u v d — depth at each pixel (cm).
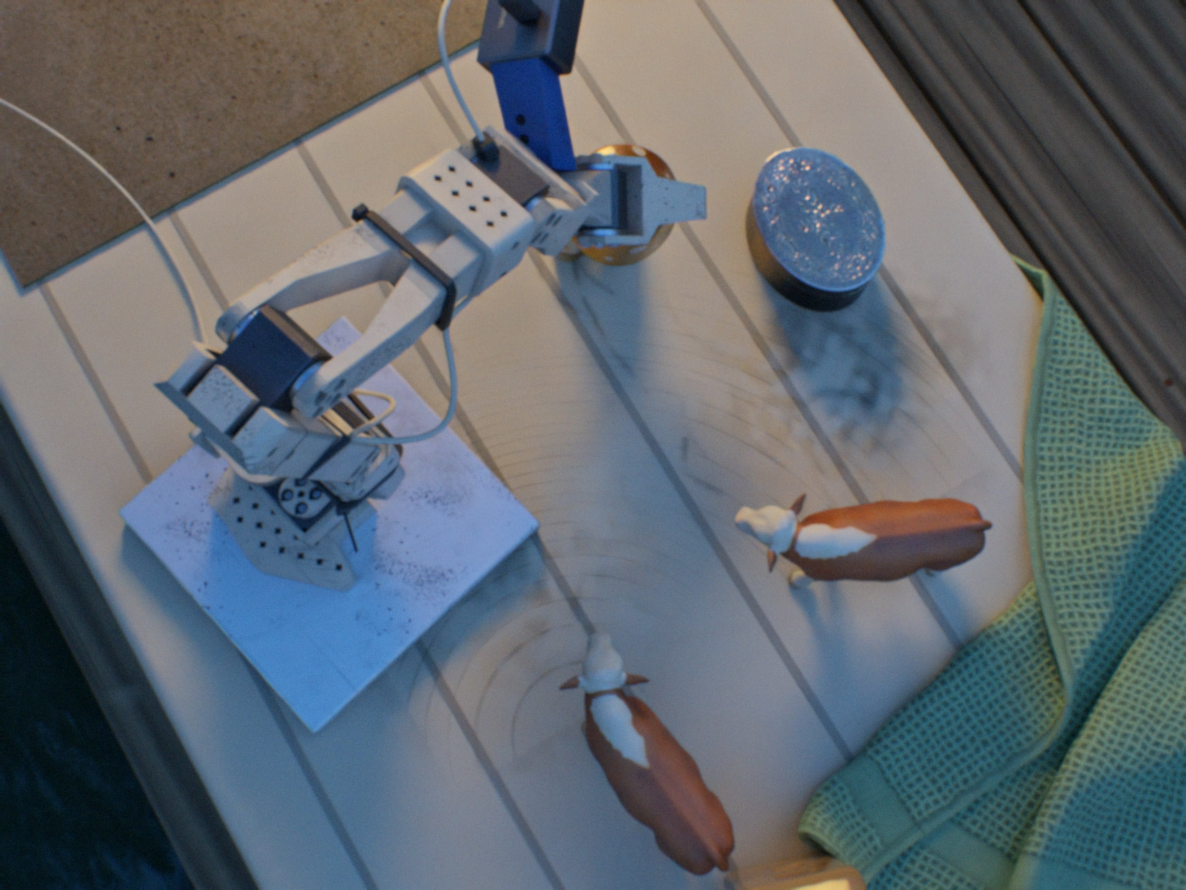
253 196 83.2
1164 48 146.9
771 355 81.3
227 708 76.9
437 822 75.7
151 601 78.1
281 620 76.4
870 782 75.3
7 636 188.5
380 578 77.0
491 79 84.9
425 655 77.5
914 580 78.6
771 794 76.1
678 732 76.8
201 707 76.9
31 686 187.1
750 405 80.7
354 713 76.9
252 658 76.0
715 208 83.3
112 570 78.4
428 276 57.4
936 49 146.8
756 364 81.3
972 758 76.0
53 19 85.2
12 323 81.4
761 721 77.0
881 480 79.9
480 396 80.7
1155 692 75.5
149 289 81.9
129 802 184.0
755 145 84.2
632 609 78.2
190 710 76.8
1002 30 147.3
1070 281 141.5
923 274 82.5
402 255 57.9
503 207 59.4
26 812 183.7
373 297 81.9
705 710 77.1
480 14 85.5
